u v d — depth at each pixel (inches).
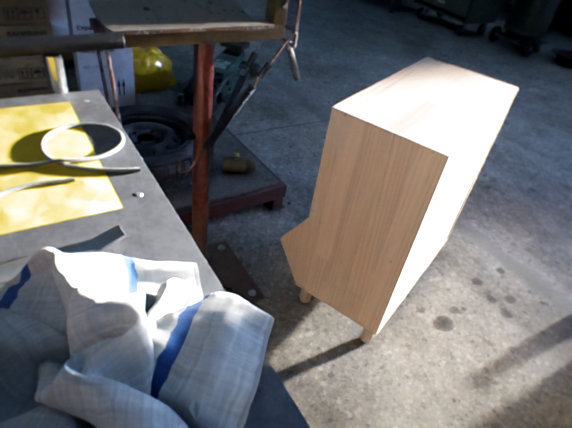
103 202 21.70
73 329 12.34
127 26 35.76
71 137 25.74
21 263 17.70
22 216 20.22
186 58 121.12
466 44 168.25
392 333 58.19
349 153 44.42
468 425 49.69
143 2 39.78
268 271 63.83
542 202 88.15
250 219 72.23
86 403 10.41
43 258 15.42
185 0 41.77
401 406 50.39
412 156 40.57
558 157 104.55
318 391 50.46
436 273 68.18
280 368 52.07
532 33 163.37
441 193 45.21
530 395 53.73
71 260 15.48
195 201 51.17
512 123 116.38
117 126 27.37
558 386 55.26
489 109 47.91
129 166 24.31
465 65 148.54
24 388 13.27
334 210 48.78
